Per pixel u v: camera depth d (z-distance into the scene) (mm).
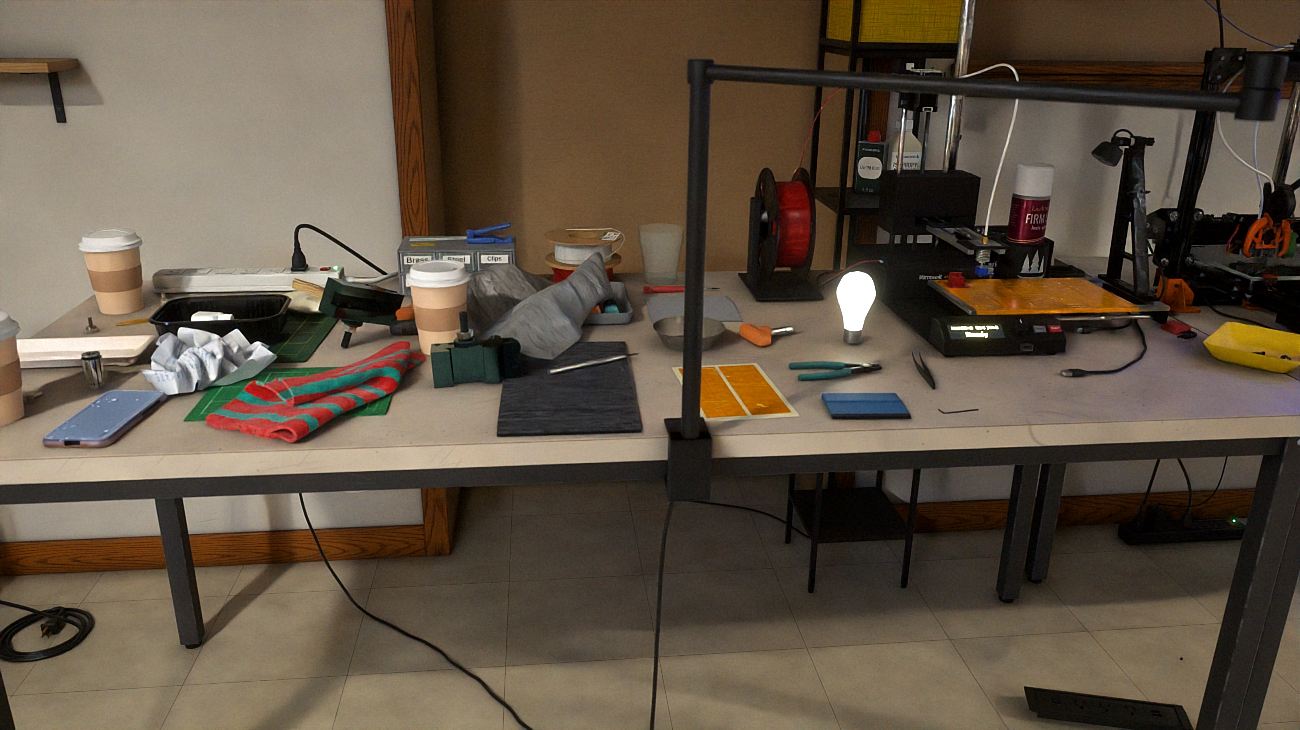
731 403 1288
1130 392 1352
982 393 1340
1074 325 1632
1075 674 1967
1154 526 2435
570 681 1924
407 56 1958
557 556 2354
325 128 1998
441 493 2290
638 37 2342
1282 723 1841
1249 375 1421
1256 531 1399
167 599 2164
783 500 2635
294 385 1232
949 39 1853
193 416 1223
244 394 1257
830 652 2022
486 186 2420
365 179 2041
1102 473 2494
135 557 2259
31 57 1893
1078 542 2451
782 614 2145
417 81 1976
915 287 1720
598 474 1243
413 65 1965
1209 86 1610
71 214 1999
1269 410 1298
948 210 1789
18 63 1776
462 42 2301
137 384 1326
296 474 1196
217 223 2037
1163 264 1715
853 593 2225
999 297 1600
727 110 2424
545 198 2446
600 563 2328
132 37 1901
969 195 1784
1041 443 1258
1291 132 1995
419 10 2005
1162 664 2001
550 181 2434
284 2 1910
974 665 1989
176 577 1940
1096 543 2448
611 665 1972
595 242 1747
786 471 1272
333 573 2114
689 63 1028
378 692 1885
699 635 2069
